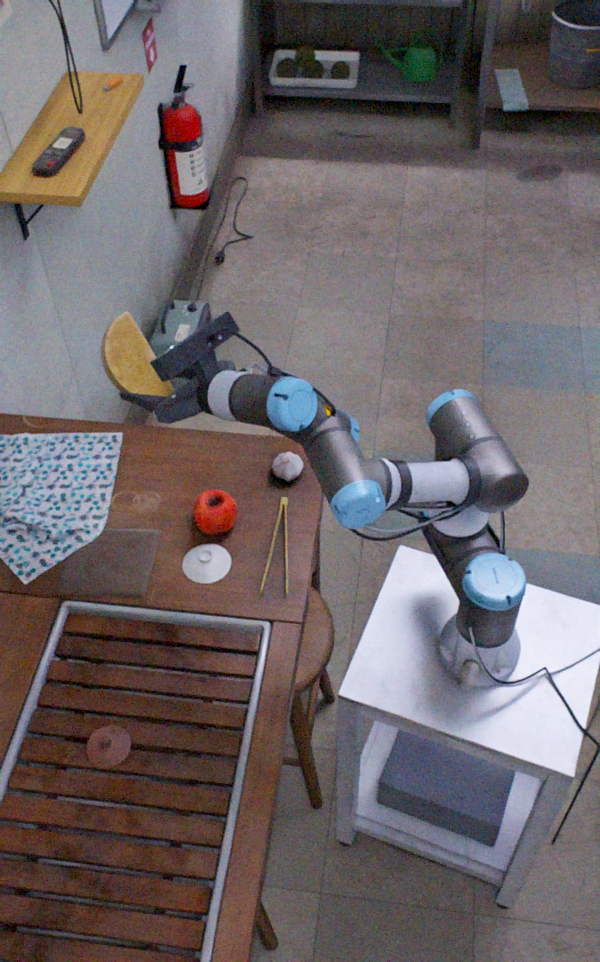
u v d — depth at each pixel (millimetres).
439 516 1196
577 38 3481
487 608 1326
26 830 1209
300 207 3466
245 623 1400
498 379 2839
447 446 1238
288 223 3400
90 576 1454
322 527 2478
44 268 1949
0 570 1471
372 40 4028
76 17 1996
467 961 1784
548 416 2732
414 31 3979
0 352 1773
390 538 1204
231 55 3509
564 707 1427
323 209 3455
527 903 1850
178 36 2782
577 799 1986
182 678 1349
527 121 3846
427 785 1753
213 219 3387
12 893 1198
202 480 1586
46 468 1609
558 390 2803
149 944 1124
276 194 3526
